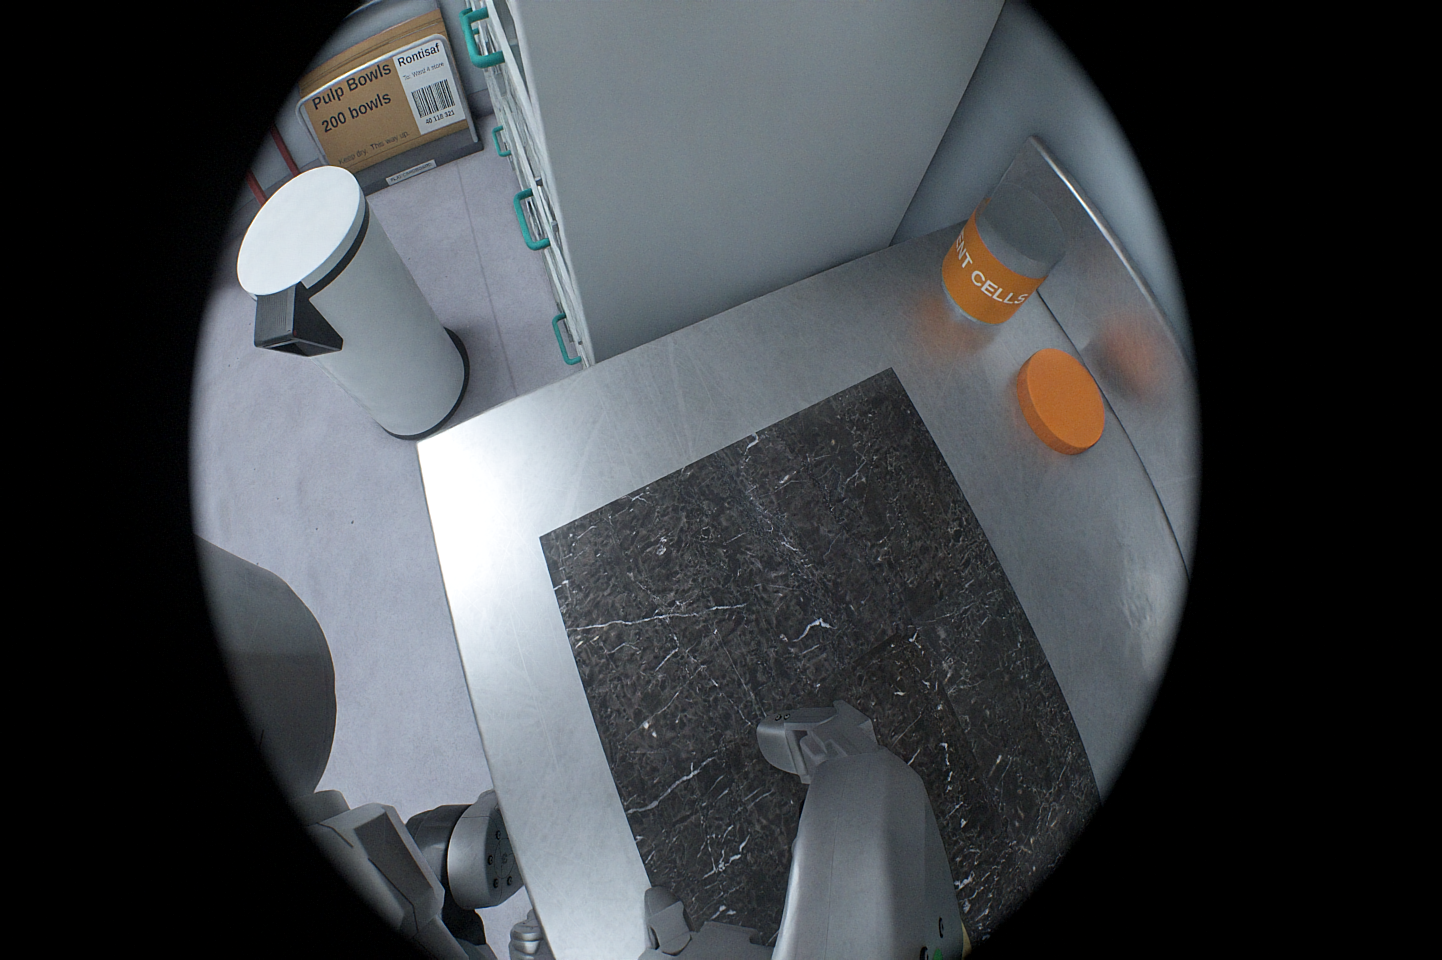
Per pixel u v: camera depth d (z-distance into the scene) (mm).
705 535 313
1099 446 360
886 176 479
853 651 293
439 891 77
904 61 357
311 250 748
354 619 1091
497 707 269
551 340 1406
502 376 1354
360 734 1000
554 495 317
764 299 386
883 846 106
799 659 290
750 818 257
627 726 270
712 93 314
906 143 447
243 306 1394
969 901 241
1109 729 280
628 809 255
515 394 1336
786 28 294
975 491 338
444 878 372
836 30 309
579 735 267
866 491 332
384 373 1022
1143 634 305
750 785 263
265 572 104
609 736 268
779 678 285
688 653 287
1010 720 281
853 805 122
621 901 238
